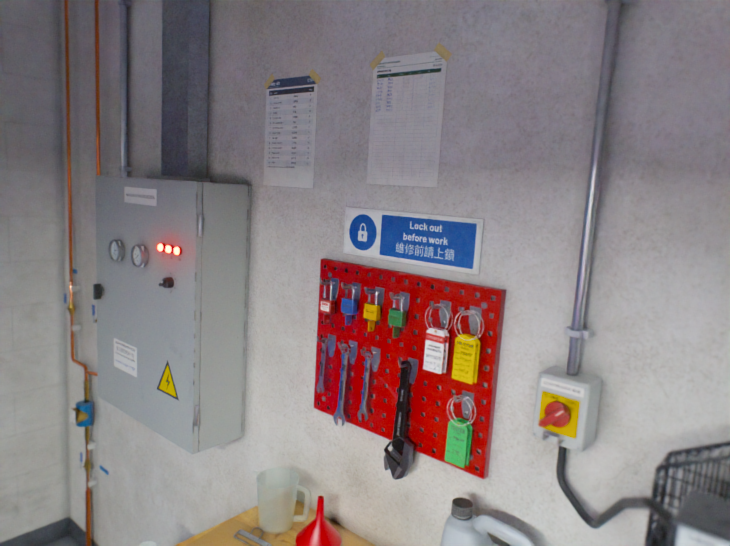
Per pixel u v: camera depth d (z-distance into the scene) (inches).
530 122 44.02
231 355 68.12
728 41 35.28
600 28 40.14
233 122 68.27
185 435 66.52
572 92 41.75
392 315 51.85
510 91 44.90
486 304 46.85
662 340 39.01
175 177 69.59
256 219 66.78
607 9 39.75
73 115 96.88
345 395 58.34
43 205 99.92
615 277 40.73
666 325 38.77
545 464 45.30
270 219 65.12
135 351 72.98
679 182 37.62
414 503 54.35
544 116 43.26
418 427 52.47
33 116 96.75
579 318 41.14
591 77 40.79
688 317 37.86
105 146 90.12
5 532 102.79
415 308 51.69
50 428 106.25
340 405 56.83
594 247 41.54
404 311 51.36
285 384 65.54
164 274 66.93
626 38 39.08
